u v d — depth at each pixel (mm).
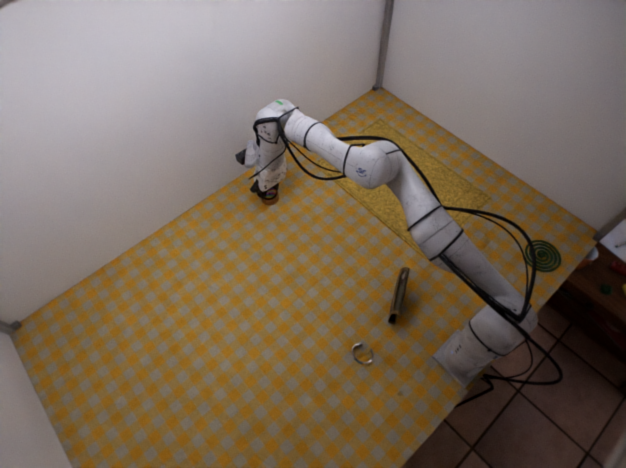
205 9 911
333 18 1207
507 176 1362
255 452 952
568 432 1653
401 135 1470
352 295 1154
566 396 1726
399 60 1457
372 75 1551
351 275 1187
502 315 734
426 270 1188
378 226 1273
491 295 826
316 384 1029
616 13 871
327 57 1305
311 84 1339
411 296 1147
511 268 1183
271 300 1153
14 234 949
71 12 734
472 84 1277
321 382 1031
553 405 1709
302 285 1175
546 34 1012
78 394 1032
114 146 982
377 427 973
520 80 1142
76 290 1187
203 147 1190
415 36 1336
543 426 1668
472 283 726
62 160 912
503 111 1248
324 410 996
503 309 750
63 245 1071
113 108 915
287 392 1021
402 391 1014
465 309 1122
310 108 1421
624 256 1585
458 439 1654
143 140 1029
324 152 888
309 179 1380
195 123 1110
